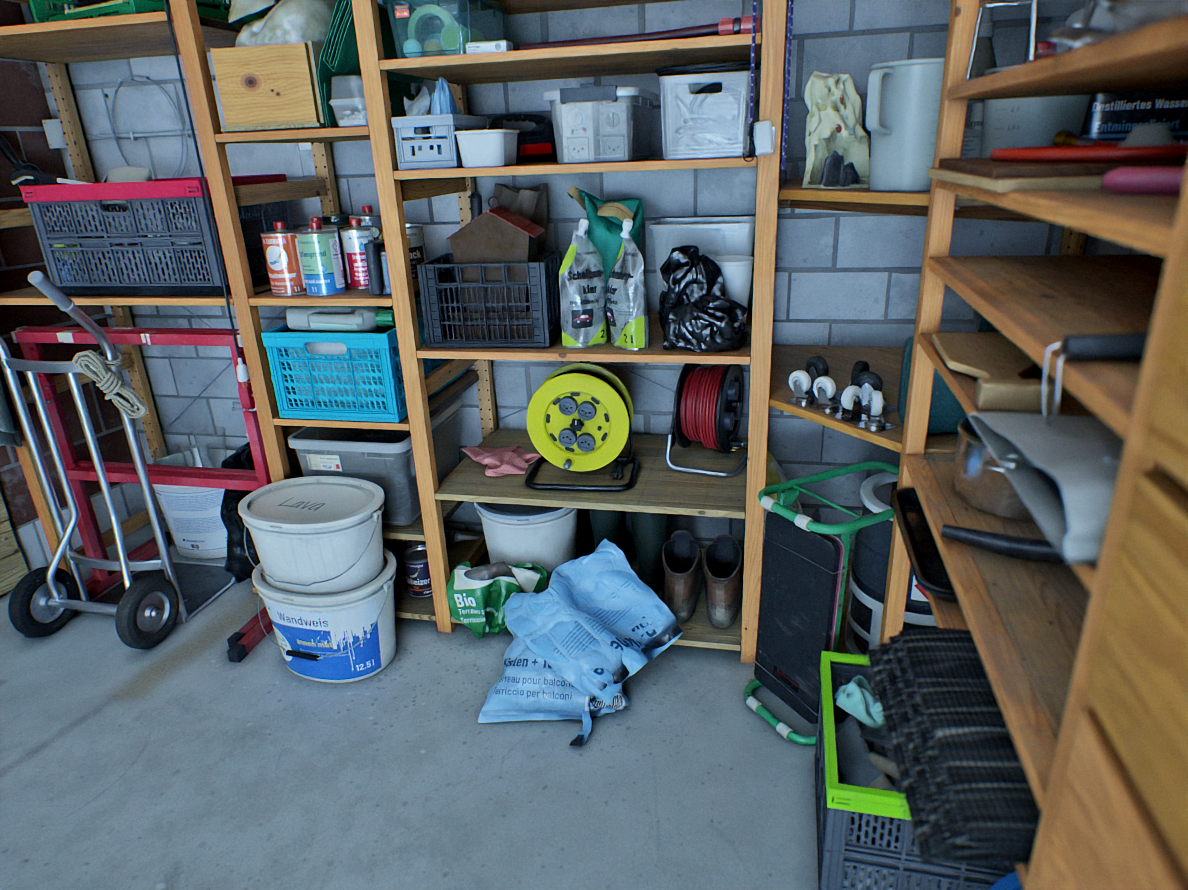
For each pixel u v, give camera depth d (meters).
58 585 2.253
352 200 2.322
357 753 1.743
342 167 2.291
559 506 1.942
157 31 1.840
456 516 2.657
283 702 1.917
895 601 1.507
